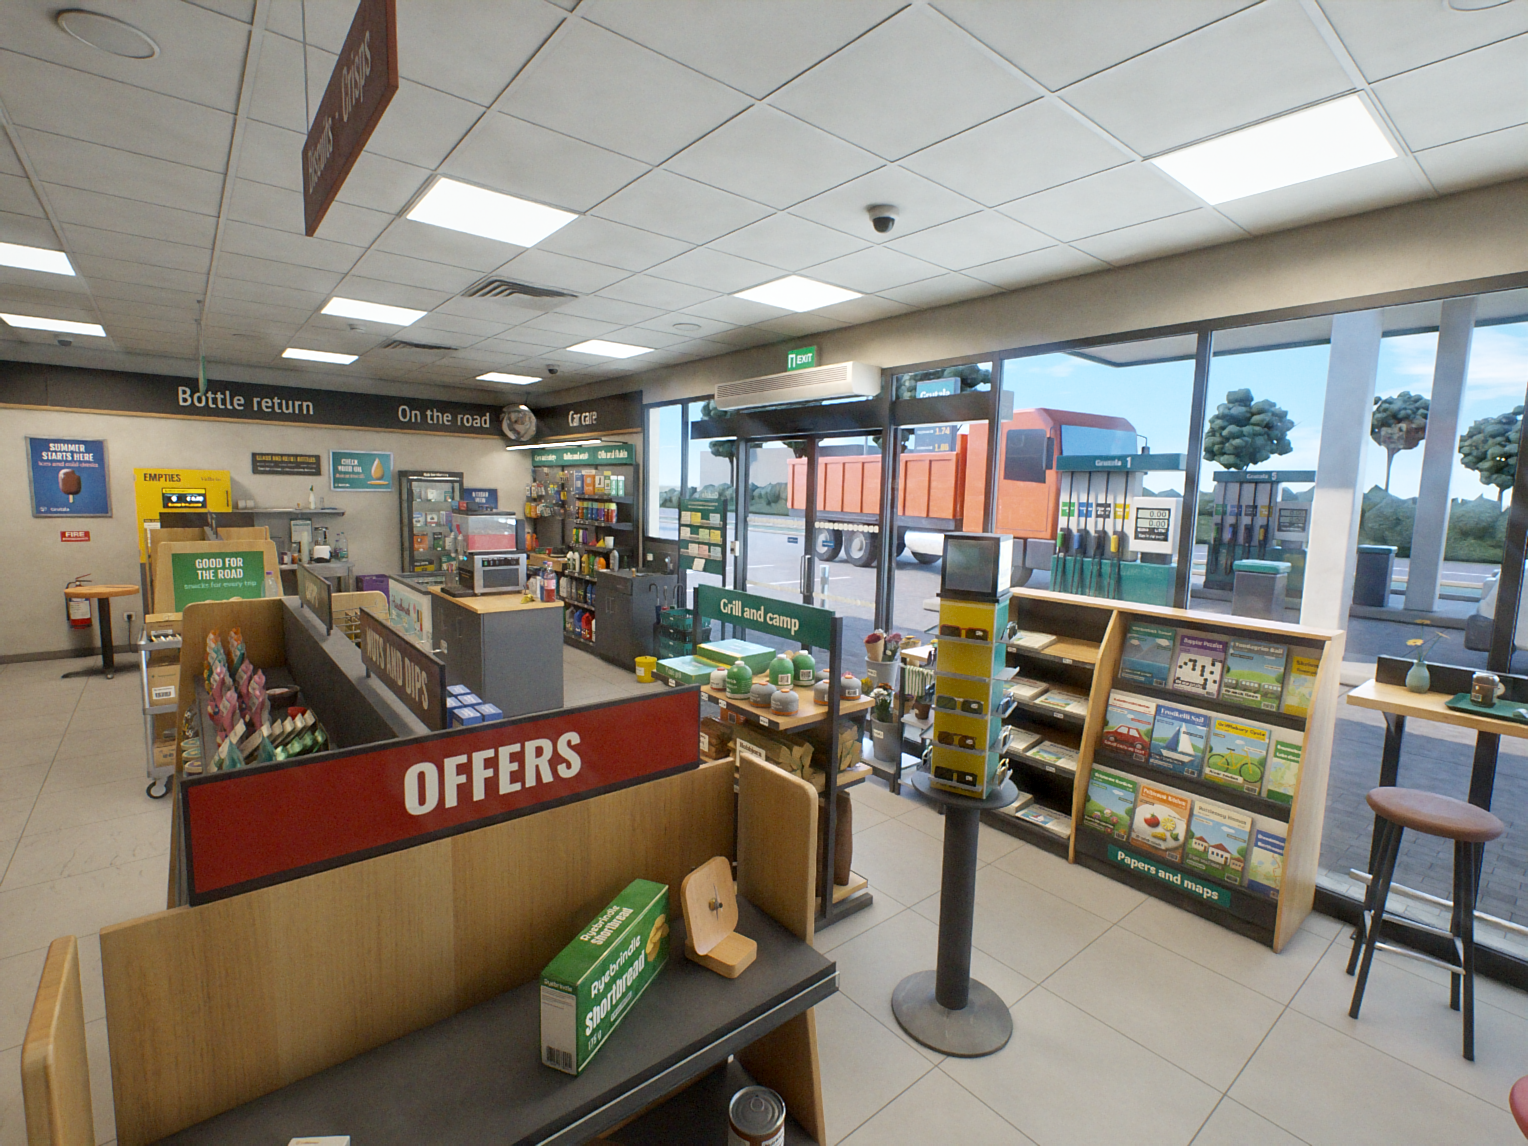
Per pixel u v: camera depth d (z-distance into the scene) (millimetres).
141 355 6928
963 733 2250
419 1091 758
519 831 901
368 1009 809
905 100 2122
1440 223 2690
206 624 2308
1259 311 3151
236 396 7410
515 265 3824
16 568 6539
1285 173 2519
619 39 1859
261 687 1637
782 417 5646
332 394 7946
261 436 7593
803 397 5061
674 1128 1047
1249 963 2742
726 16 1764
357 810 781
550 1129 719
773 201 2890
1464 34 1763
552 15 1776
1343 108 2096
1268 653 3081
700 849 1089
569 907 957
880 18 1757
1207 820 3059
